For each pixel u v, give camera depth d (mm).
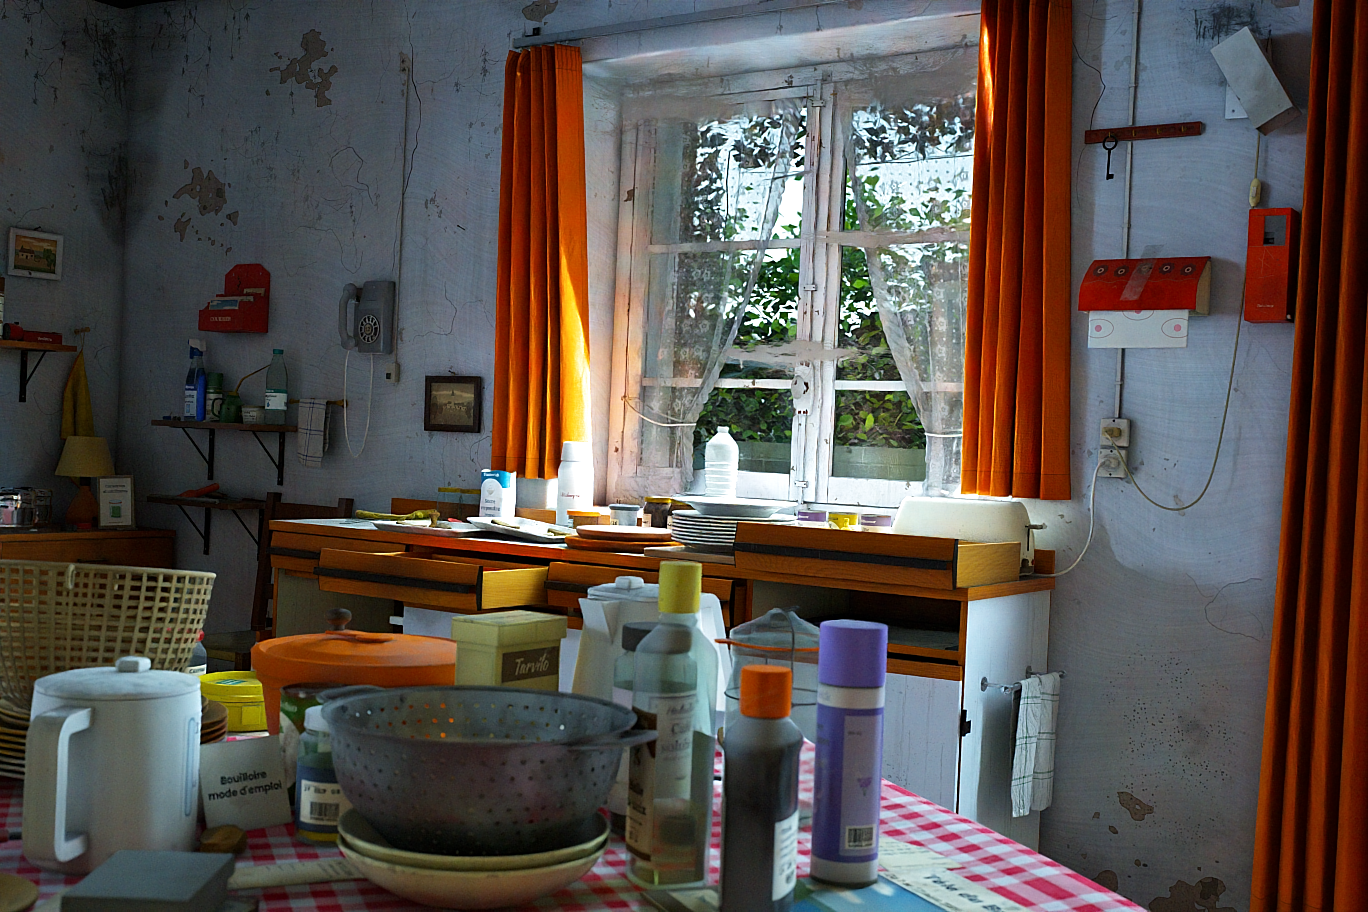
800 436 4270
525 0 4531
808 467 4254
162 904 968
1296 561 3235
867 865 1246
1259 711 3305
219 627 5254
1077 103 3560
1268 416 3306
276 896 1165
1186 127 3402
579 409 4381
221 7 5307
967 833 1417
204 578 1503
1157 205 3450
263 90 5175
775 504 3512
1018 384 3547
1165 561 3425
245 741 1374
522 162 4414
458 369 4649
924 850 1378
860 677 1241
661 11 4241
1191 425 3399
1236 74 3240
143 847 1208
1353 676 3095
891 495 4122
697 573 1241
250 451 5177
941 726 3148
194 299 5362
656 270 4535
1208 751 3365
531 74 4364
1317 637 3174
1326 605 3137
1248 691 3318
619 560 3627
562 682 3719
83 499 5264
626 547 3660
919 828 1442
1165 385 3433
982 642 3214
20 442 5282
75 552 4969
